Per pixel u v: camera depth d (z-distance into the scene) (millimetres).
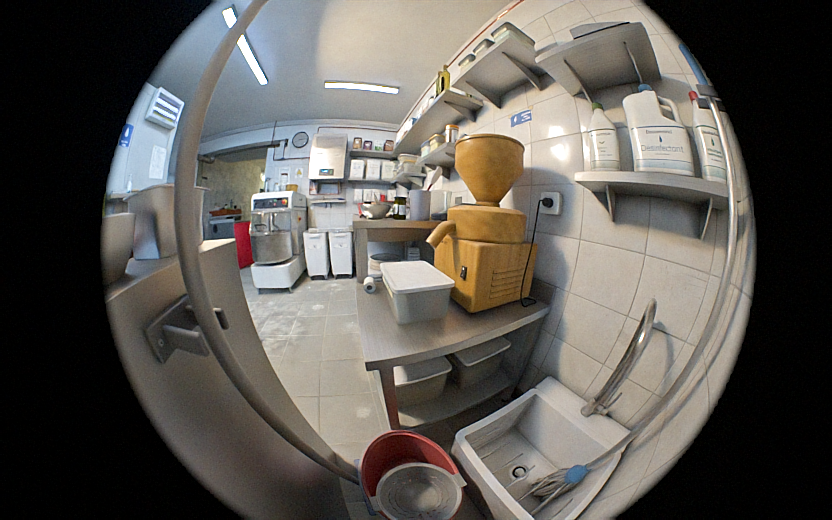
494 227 550
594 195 444
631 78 152
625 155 305
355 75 1334
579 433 264
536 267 702
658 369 164
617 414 229
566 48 205
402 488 234
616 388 172
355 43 854
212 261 150
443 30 772
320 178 2126
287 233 1710
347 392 754
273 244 1536
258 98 1149
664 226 222
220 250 172
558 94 461
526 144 686
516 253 590
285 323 1226
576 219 522
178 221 51
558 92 457
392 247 2003
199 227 150
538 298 671
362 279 823
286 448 156
